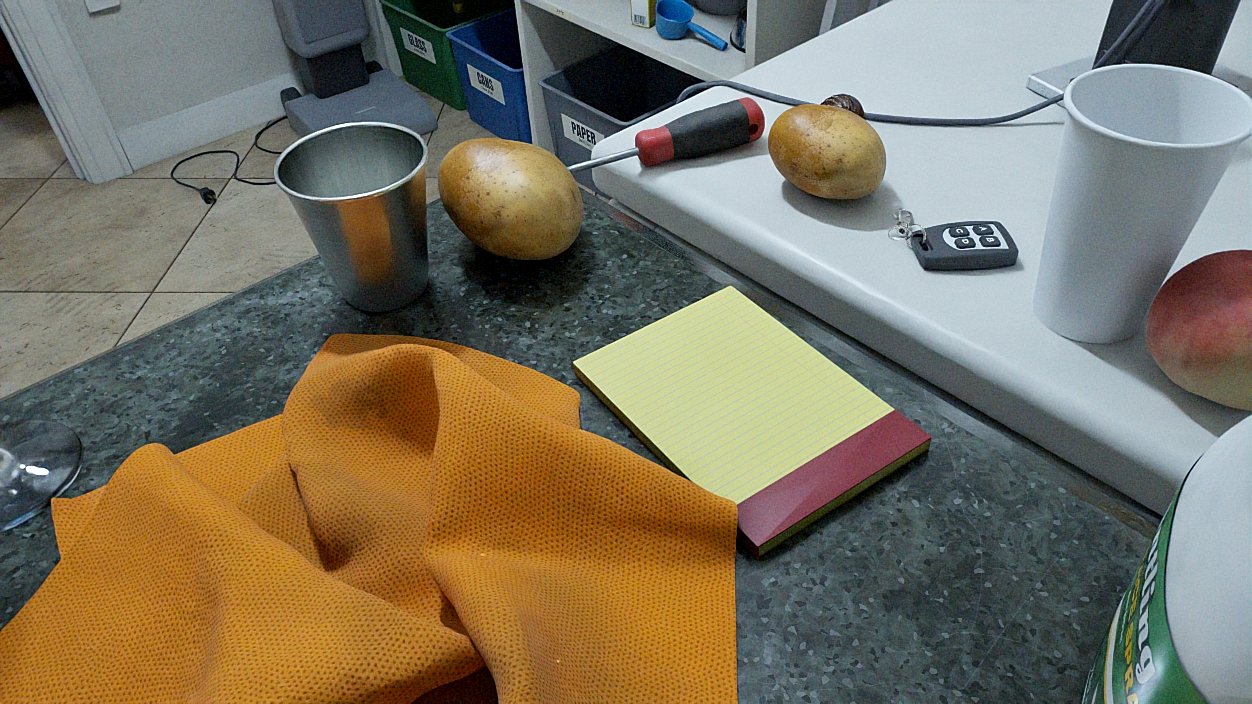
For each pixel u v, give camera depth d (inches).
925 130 30.06
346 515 15.40
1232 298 19.21
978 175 28.02
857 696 13.69
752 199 27.58
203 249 85.94
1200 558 9.76
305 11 92.13
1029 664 13.97
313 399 17.16
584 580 14.96
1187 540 10.17
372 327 20.23
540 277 21.30
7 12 83.90
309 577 13.89
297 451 16.45
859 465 16.44
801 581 15.14
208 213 90.28
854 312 24.72
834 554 15.50
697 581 15.15
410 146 19.97
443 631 12.95
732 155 29.43
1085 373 21.76
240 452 17.49
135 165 96.37
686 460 16.70
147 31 91.83
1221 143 18.45
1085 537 15.57
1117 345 22.40
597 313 20.28
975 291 24.08
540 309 20.46
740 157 29.33
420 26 99.50
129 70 92.40
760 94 32.01
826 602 14.85
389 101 99.28
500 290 21.00
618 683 13.71
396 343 19.54
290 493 16.28
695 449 16.88
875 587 15.01
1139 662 10.58
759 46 65.47
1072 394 21.34
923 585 15.01
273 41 100.20
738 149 29.68
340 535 15.35
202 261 84.58
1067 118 20.29
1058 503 16.10
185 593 14.38
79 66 88.55
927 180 27.94
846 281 24.75
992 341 22.68
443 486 15.00
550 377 18.77
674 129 28.60
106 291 81.90
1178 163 18.81
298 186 19.66
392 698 12.56
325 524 15.37
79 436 18.18
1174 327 19.95
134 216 90.33
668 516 15.41
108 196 93.10
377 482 16.37
